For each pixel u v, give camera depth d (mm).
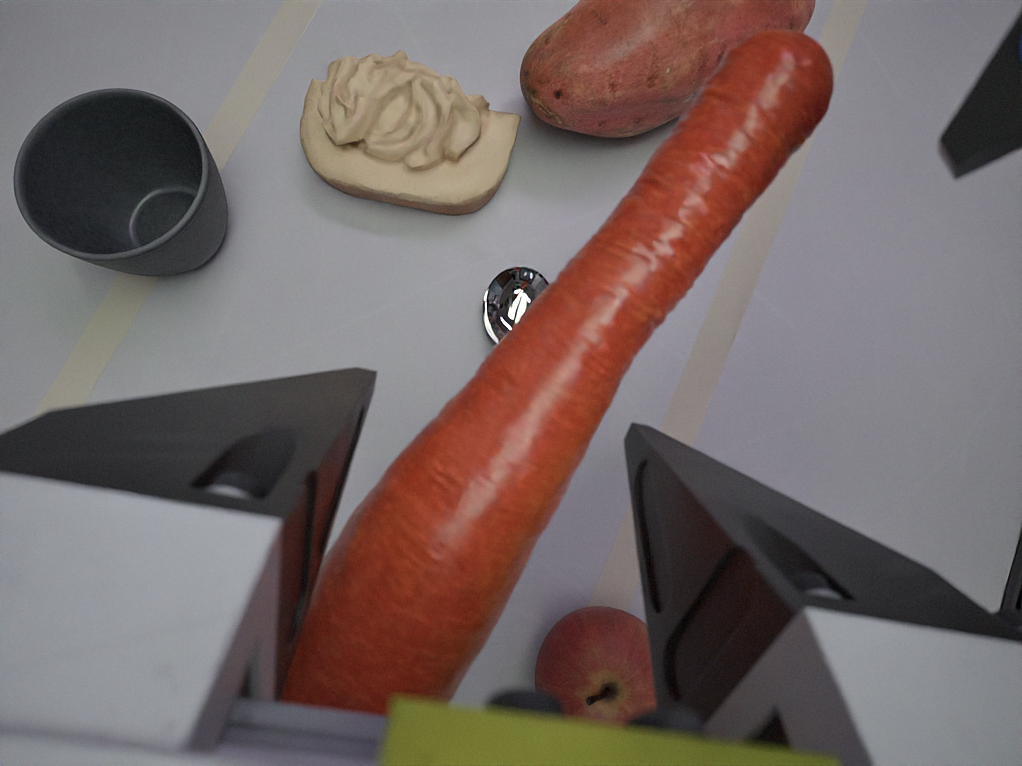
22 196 290
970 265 388
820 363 371
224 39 386
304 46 388
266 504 61
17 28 379
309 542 79
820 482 358
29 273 352
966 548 356
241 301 357
